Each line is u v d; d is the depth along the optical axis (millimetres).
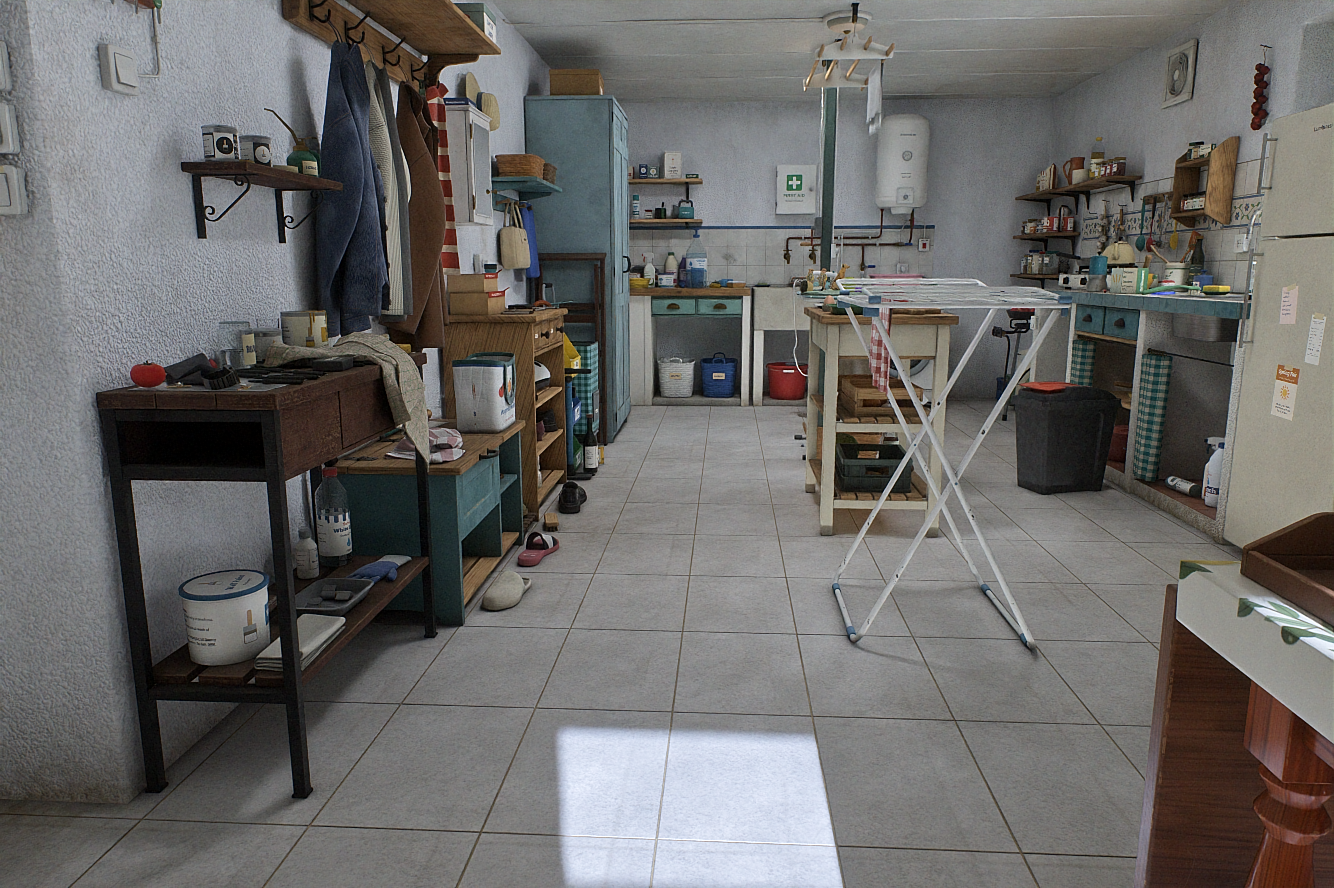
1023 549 3469
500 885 1580
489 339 3725
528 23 4932
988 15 4797
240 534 2240
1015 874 1607
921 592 3009
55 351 1654
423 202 3070
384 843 1695
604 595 2985
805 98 7080
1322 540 820
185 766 1960
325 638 1959
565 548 3489
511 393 3327
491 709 2212
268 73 2349
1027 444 4364
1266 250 3195
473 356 3389
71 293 1654
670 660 2488
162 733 1938
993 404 7190
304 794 1840
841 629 2700
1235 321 3772
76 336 1668
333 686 2335
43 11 1578
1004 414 6414
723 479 4633
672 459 5123
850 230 7363
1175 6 4637
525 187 4850
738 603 2912
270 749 2029
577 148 5282
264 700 1808
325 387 1884
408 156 3044
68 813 1790
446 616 2728
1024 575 3175
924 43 5390
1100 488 4373
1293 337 3037
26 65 1560
